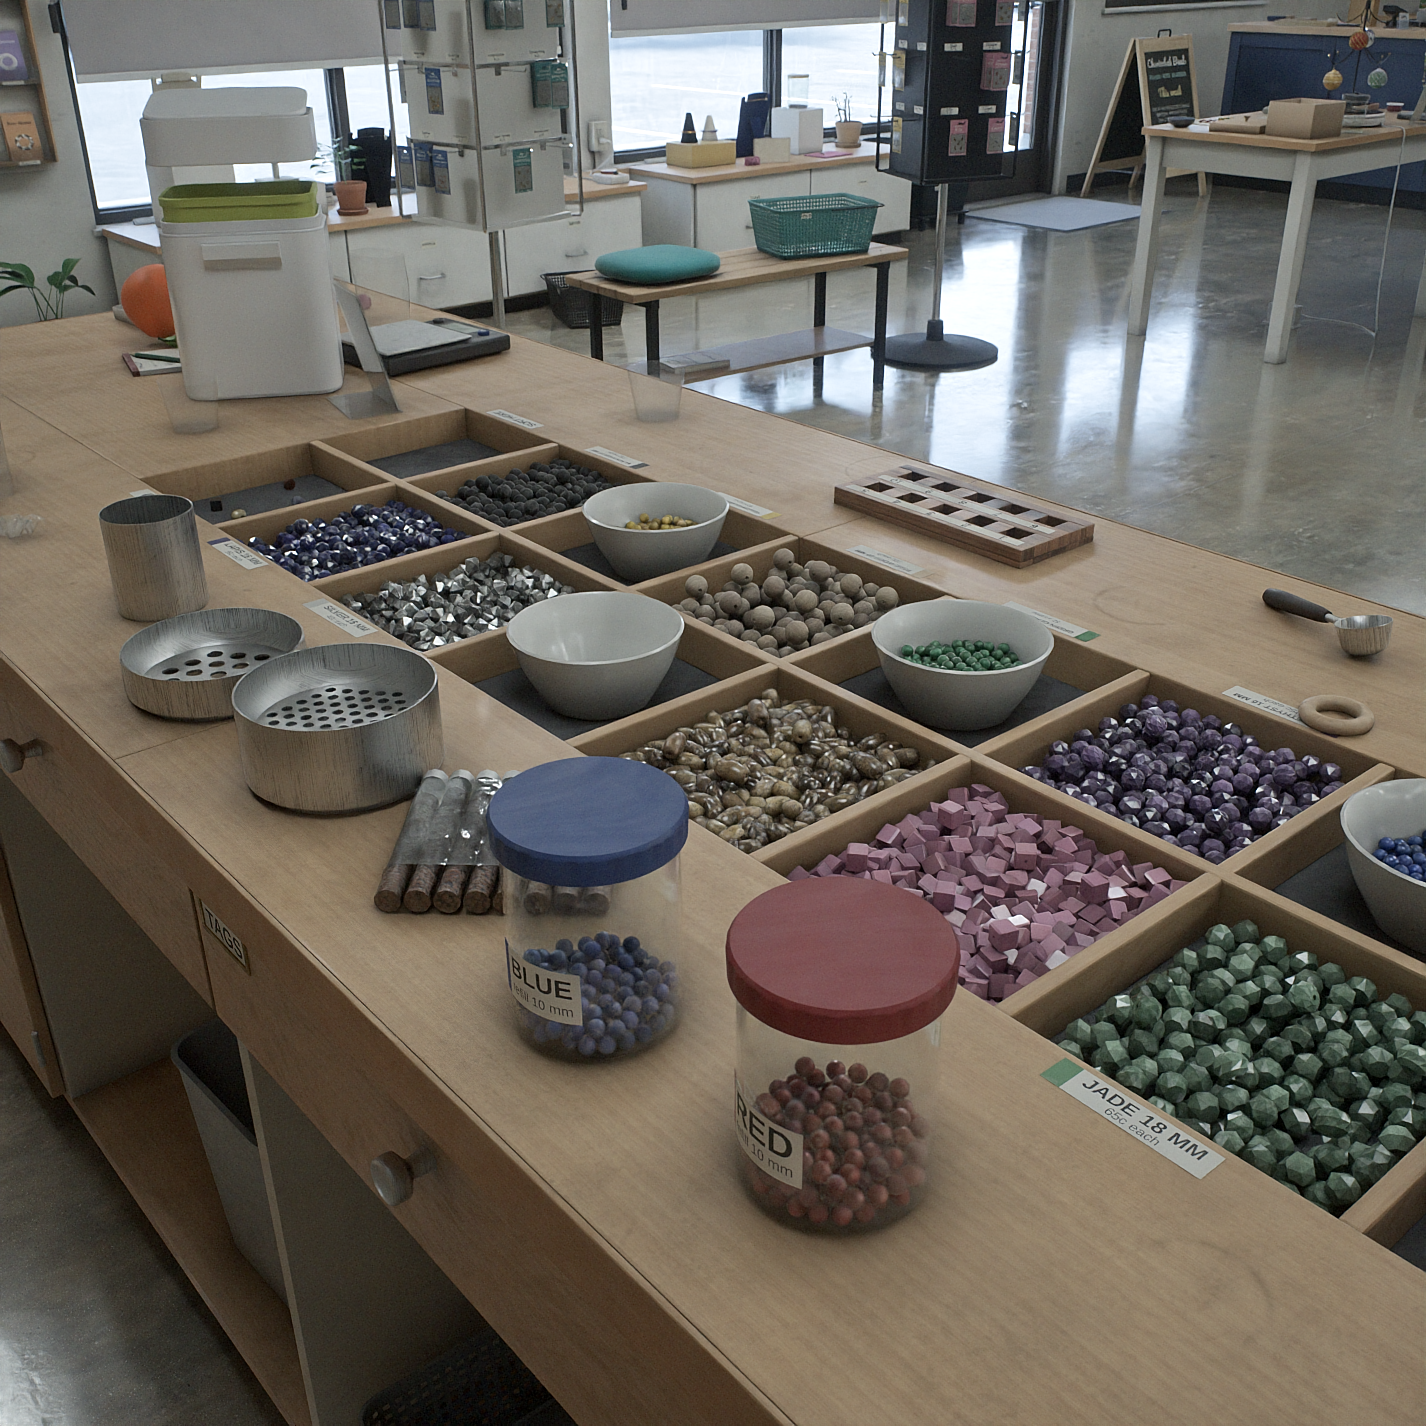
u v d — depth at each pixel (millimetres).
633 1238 650
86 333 2165
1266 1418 569
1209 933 871
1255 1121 738
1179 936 883
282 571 1341
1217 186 9309
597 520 1436
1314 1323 607
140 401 1841
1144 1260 637
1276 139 5200
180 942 1177
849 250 5037
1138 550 1368
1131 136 8966
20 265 5325
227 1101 1619
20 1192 1898
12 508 1497
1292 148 5160
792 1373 588
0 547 1400
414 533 1465
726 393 5188
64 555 1381
